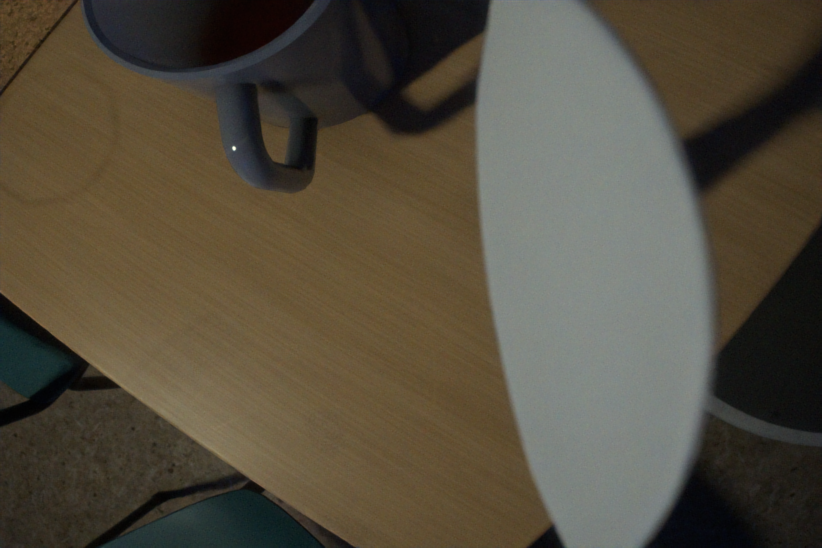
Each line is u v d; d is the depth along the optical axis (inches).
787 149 8.31
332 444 9.76
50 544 44.29
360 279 9.94
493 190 2.42
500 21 2.36
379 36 8.27
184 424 10.53
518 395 2.42
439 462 9.25
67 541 43.86
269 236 10.45
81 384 26.02
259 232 10.51
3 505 45.91
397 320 9.70
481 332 9.32
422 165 9.86
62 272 11.57
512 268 2.19
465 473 9.12
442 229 9.66
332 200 10.21
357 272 9.97
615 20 9.23
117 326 11.10
